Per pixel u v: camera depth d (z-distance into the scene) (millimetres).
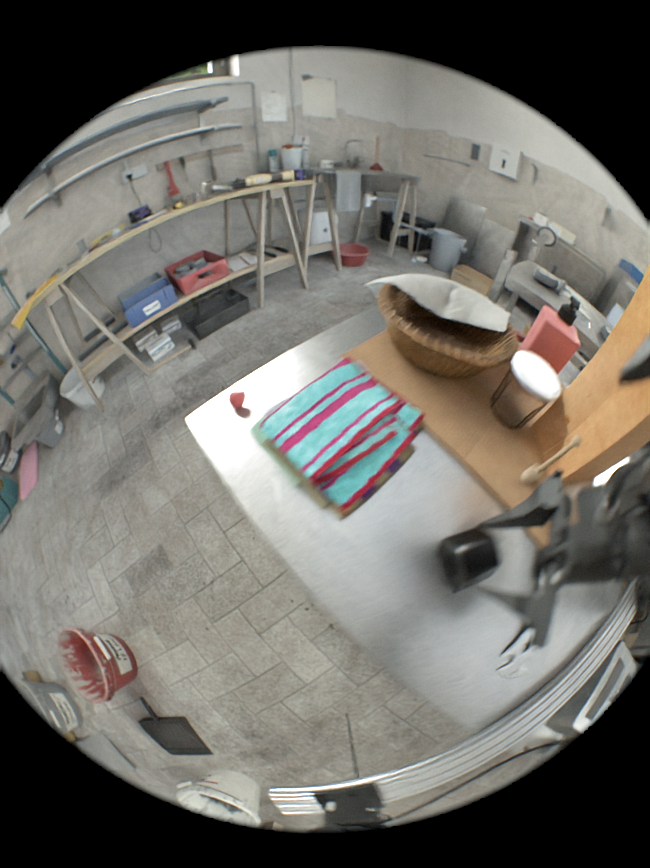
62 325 994
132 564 755
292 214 1554
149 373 1245
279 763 365
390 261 1930
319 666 609
